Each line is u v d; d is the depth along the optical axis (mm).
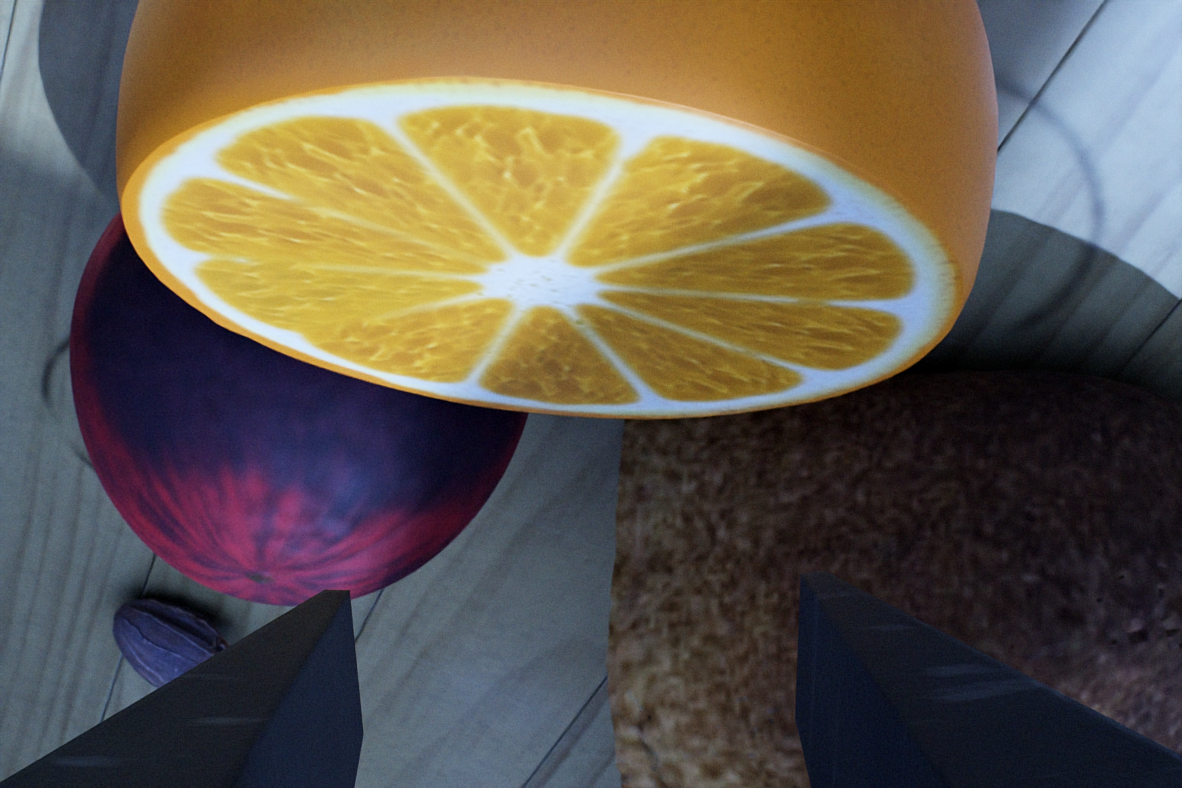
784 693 291
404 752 446
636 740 300
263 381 266
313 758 107
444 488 283
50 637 434
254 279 231
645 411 262
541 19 180
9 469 388
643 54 180
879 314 223
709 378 248
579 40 180
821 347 234
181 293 238
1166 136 281
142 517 280
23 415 373
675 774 297
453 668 416
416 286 229
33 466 386
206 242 222
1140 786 86
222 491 270
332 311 239
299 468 269
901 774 95
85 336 279
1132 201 291
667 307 227
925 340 229
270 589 287
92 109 310
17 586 420
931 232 202
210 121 192
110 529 398
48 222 331
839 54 188
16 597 424
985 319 315
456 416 278
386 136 192
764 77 184
